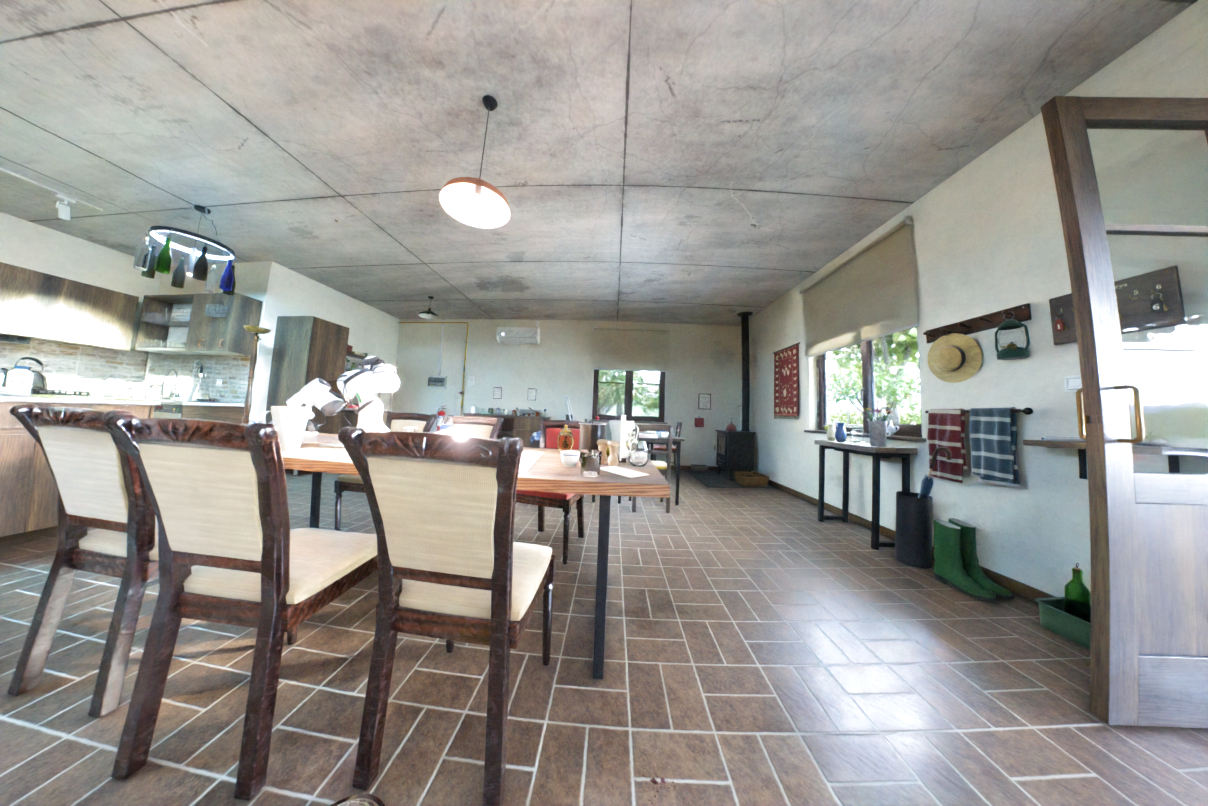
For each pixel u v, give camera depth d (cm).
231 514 65.8
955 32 112.8
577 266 365.4
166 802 55.0
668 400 566.1
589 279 401.3
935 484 196.4
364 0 113.3
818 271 336.1
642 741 79.2
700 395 562.9
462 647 111.7
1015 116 143.0
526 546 107.7
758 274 358.7
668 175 213.5
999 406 160.7
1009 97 134.5
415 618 73.1
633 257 338.3
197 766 62.2
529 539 222.2
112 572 79.6
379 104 160.2
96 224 263.6
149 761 61.5
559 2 115.6
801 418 365.4
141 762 59.9
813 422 348.2
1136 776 62.7
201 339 309.5
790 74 138.2
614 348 576.2
